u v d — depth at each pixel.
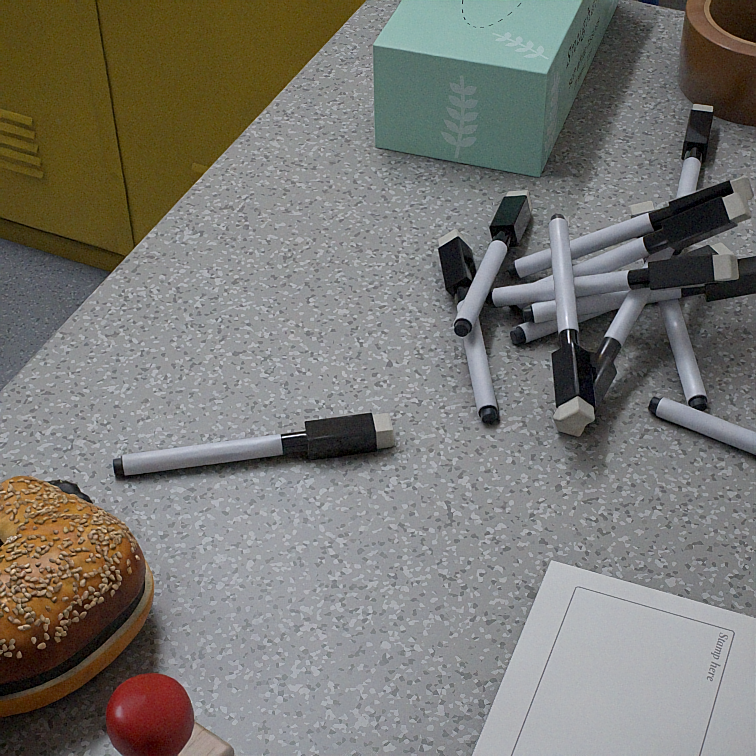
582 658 0.644
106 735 0.625
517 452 0.735
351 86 0.969
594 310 0.780
